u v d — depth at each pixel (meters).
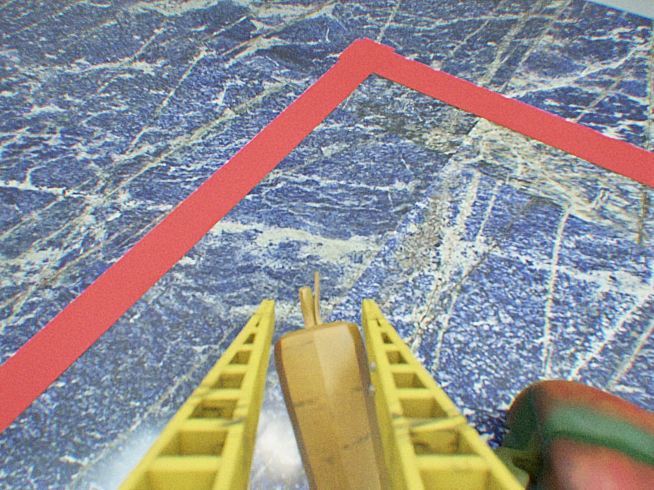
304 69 0.402
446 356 0.257
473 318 0.269
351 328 0.159
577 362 0.252
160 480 0.091
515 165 0.331
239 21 0.447
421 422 0.104
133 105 0.386
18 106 0.391
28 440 0.242
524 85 0.378
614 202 0.310
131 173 0.343
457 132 0.352
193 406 0.109
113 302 0.284
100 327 0.275
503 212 0.309
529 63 0.393
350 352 0.152
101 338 0.272
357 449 0.145
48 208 0.328
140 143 0.360
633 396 0.241
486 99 0.371
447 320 0.269
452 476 0.091
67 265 0.301
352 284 0.284
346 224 0.309
